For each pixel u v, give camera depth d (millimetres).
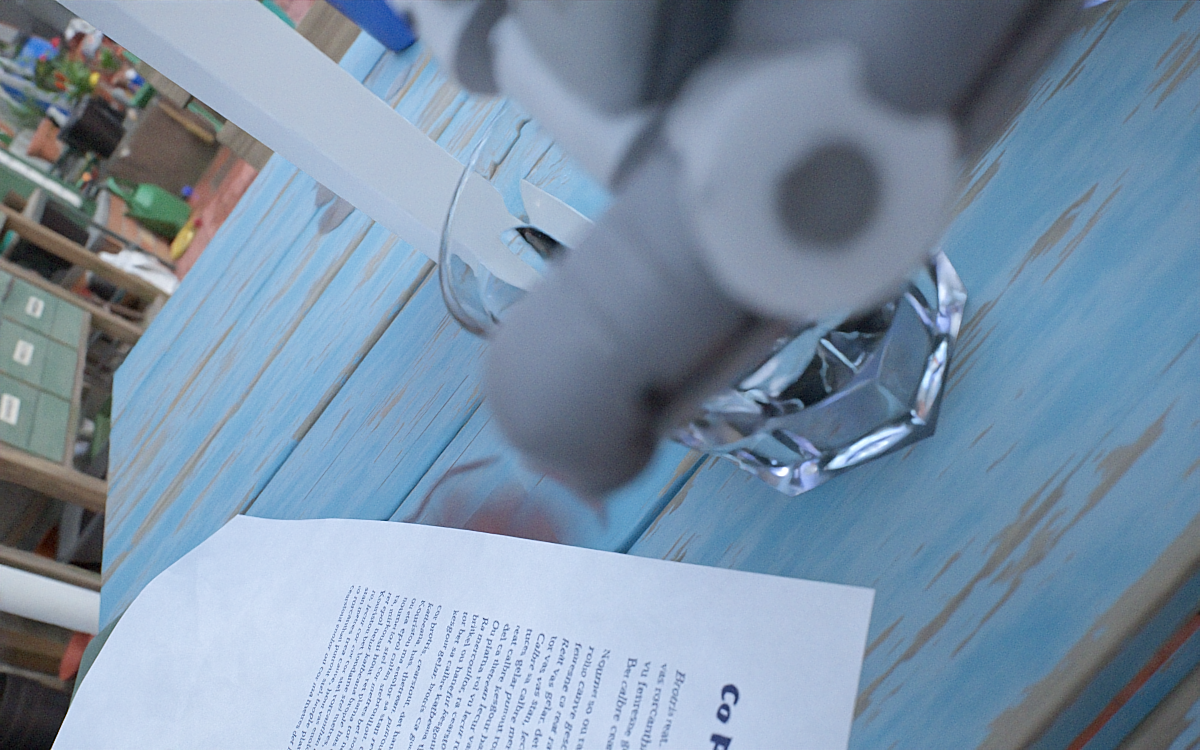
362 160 204
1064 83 196
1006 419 169
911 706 156
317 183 551
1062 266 176
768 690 177
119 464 569
